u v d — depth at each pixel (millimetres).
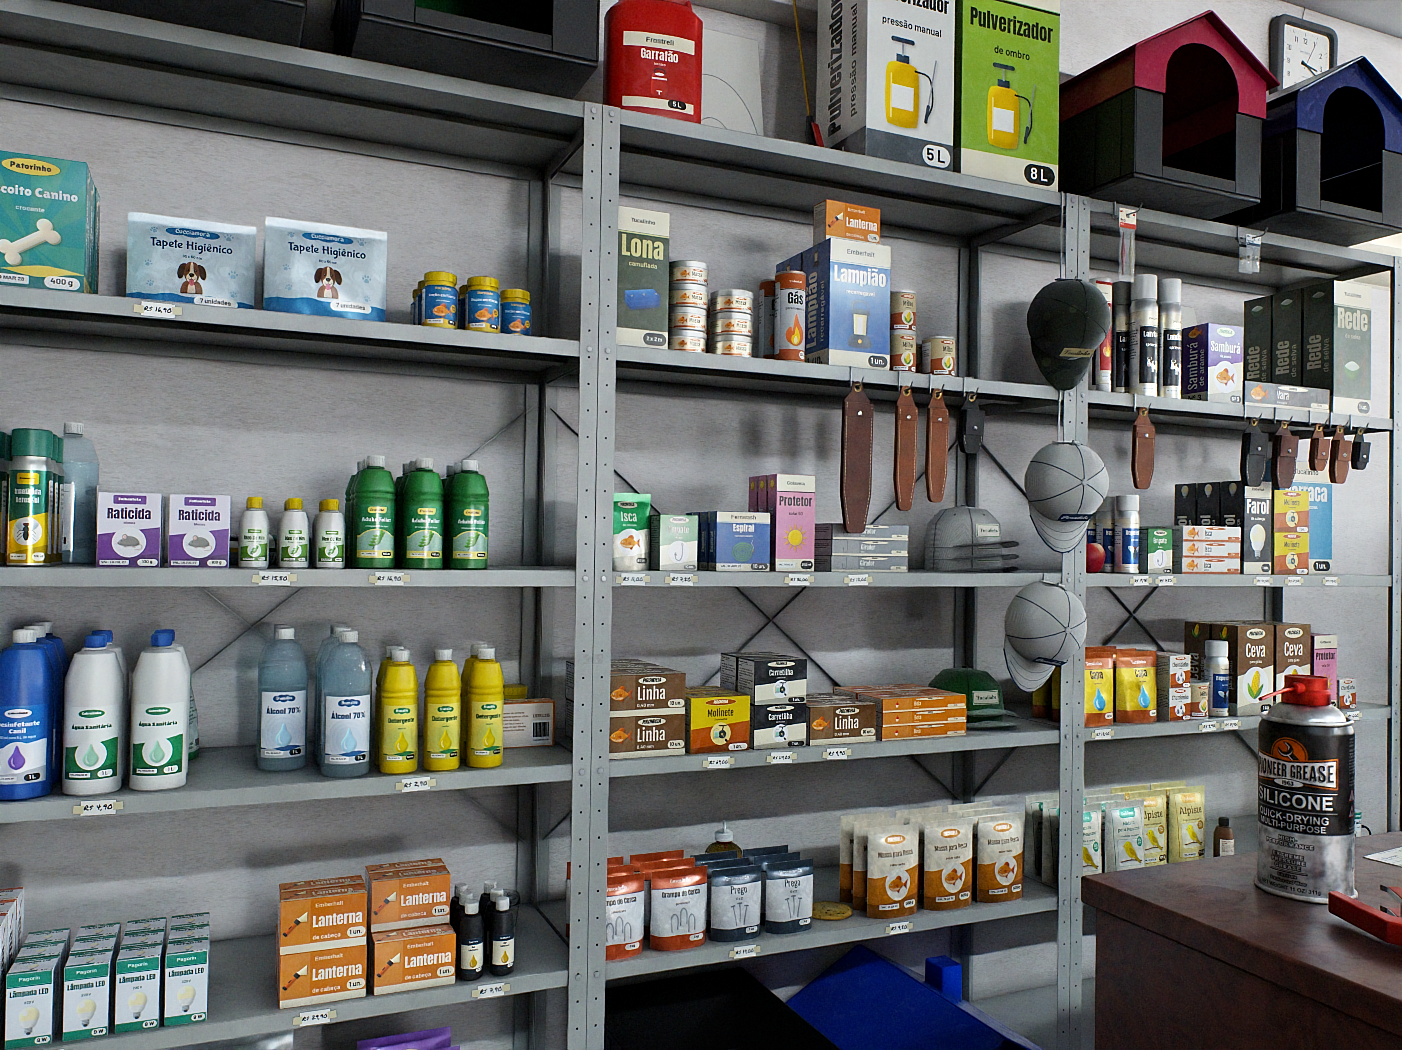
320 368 2202
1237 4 3142
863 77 2308
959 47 2411
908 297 2330
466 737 2019
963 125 2401
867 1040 2348
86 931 1836
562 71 1893
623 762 2042
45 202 1677
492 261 2347
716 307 2175
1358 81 2676
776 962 2617
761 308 2297
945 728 2360
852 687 2477
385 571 1868
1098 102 2474
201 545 1762
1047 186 2486
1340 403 2890
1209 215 2637
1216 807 3222
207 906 2109
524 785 2362
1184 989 1127
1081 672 2496
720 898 2153
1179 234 2793
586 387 2014
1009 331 2920
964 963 2821
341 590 2215
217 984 1904
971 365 2846
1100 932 1236
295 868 2175
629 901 2075
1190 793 2775
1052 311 2388
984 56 2423
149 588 2072
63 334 2008
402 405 2267
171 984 1740
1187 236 2810
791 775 2638
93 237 1807
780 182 2408
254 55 1788
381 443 2249
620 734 2056
